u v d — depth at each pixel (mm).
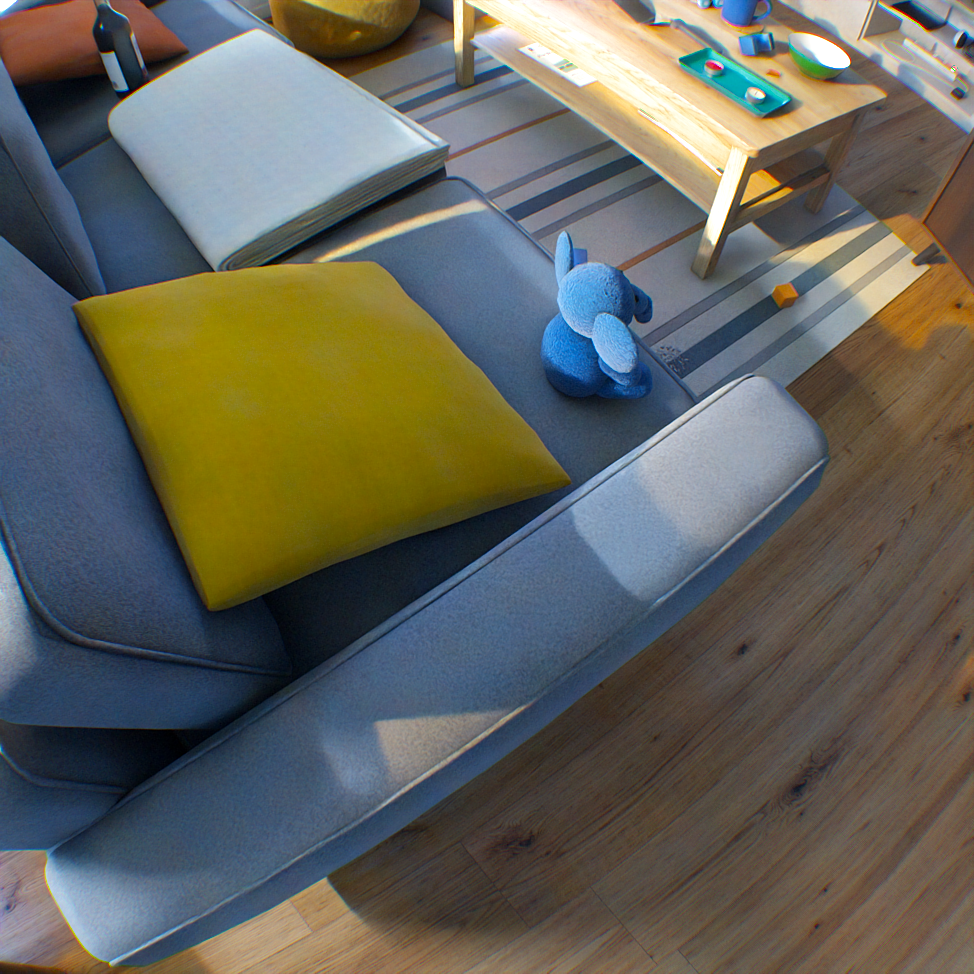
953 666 1136
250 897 502
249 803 514
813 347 1427
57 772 437
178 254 971
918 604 1191
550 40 1392
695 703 1127
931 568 1221
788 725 1106
